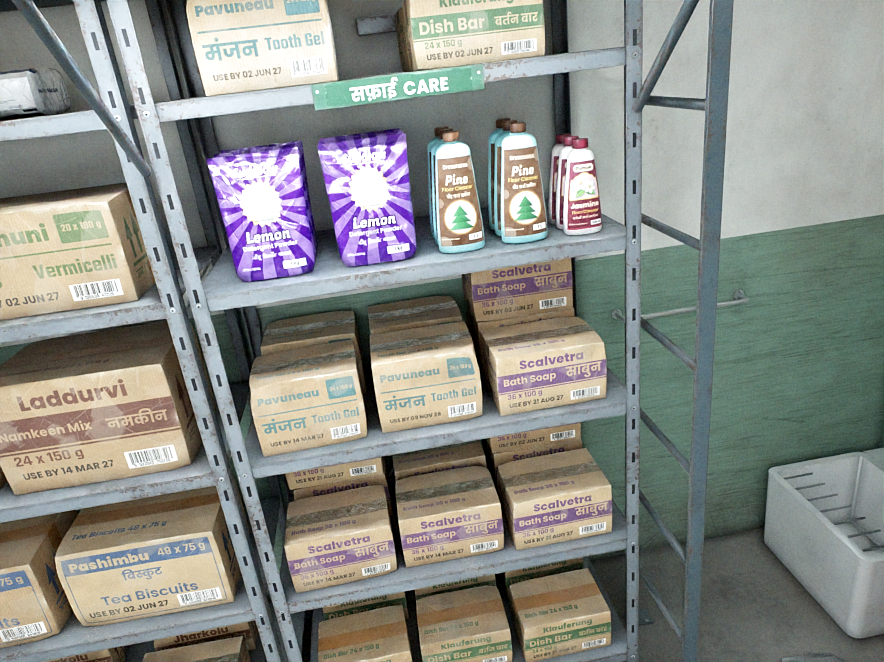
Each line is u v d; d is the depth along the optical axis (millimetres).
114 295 1384
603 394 1640
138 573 1649
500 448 1942
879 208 2097
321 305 1949
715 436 2340
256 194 1370
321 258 1556
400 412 1588
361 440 1588
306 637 2282
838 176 2036
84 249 1340
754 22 1827
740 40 1839
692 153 1941
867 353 2301
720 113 1210
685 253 2058
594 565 2447
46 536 1689
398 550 1838
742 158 1969
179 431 1519
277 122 1745
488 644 1910
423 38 1288
